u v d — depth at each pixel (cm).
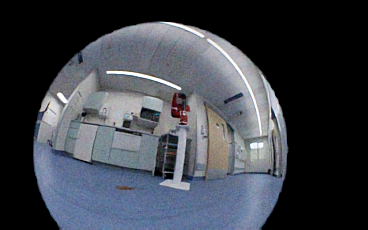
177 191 88.6
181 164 120.1
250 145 337.0
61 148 83.7
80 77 87.7
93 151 130.3
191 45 47.5
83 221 12.2
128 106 220.3
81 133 117.6
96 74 110.3
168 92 229.0
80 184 41.2
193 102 197.3
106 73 127.6
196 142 171.9
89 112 167.6
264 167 182.3
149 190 81.6
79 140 115.1
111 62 92.0
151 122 203.5
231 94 142.2
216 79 121.0
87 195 33.8
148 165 170.1
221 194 70.8
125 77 163.4
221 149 198.6
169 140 214.3
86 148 122.0
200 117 184.8
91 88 132.2
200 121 182.7
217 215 32.5
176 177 117.9
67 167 53.9
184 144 124.9
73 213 11.6
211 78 125.8
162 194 75.3
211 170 173.3
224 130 219.5
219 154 192.0
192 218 35.1
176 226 28.5
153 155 175.7
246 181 114.0
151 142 176.5
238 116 218.3
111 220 23.6
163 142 251.2
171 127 265.9
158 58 102.4
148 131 236.9
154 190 84.1
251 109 135.9
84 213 17.4
